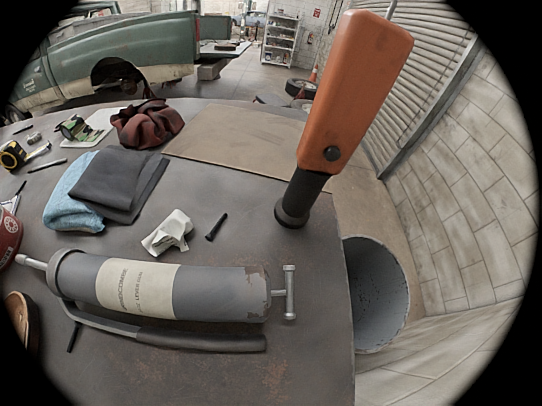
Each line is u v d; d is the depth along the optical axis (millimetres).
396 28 54
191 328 153
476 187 714
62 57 878
